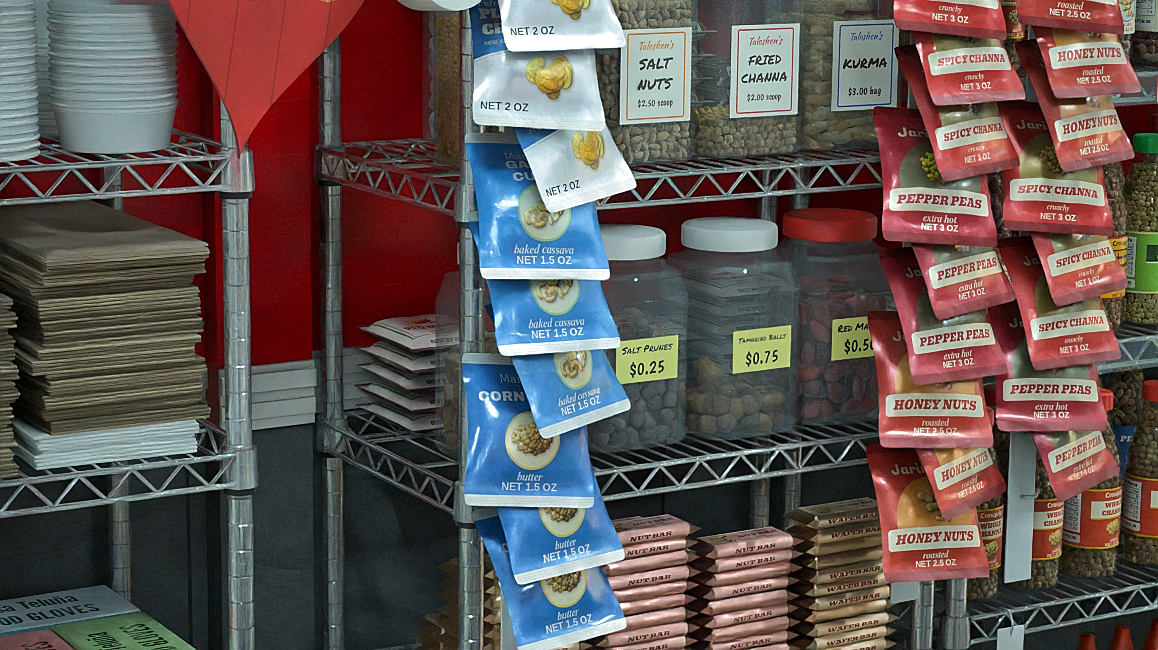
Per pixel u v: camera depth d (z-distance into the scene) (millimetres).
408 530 2914
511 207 2394
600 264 2421
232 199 2337
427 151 2709
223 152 2329
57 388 2294
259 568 2780
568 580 2483
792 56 2671
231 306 2359
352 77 2780
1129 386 3318
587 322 2433
